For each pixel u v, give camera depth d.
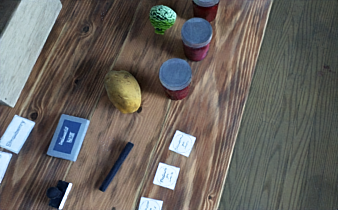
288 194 1.414
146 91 0.800
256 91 1.594
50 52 0.856
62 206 0.706
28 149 0.764
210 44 0.838
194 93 0.791
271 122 1.534
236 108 0.771
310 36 1.687
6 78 0.748
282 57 1.652
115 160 0.743
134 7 0.893
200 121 0.765
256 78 1.619
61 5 0.900
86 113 0.788
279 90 1.589
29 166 0.749
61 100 0.804
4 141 0.773
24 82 0.822
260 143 1.501
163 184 0.717
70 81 0.822
